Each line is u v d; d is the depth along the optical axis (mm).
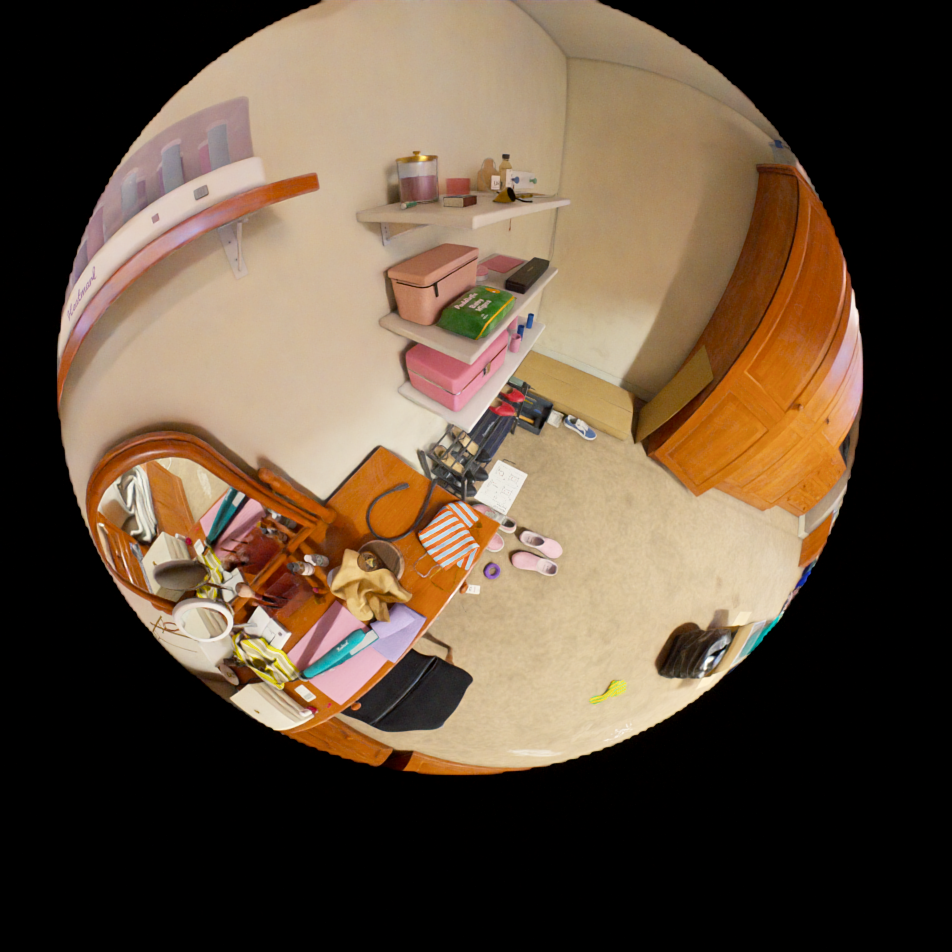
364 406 672
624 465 1444
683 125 546
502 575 1044
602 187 1125
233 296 283
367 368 625
